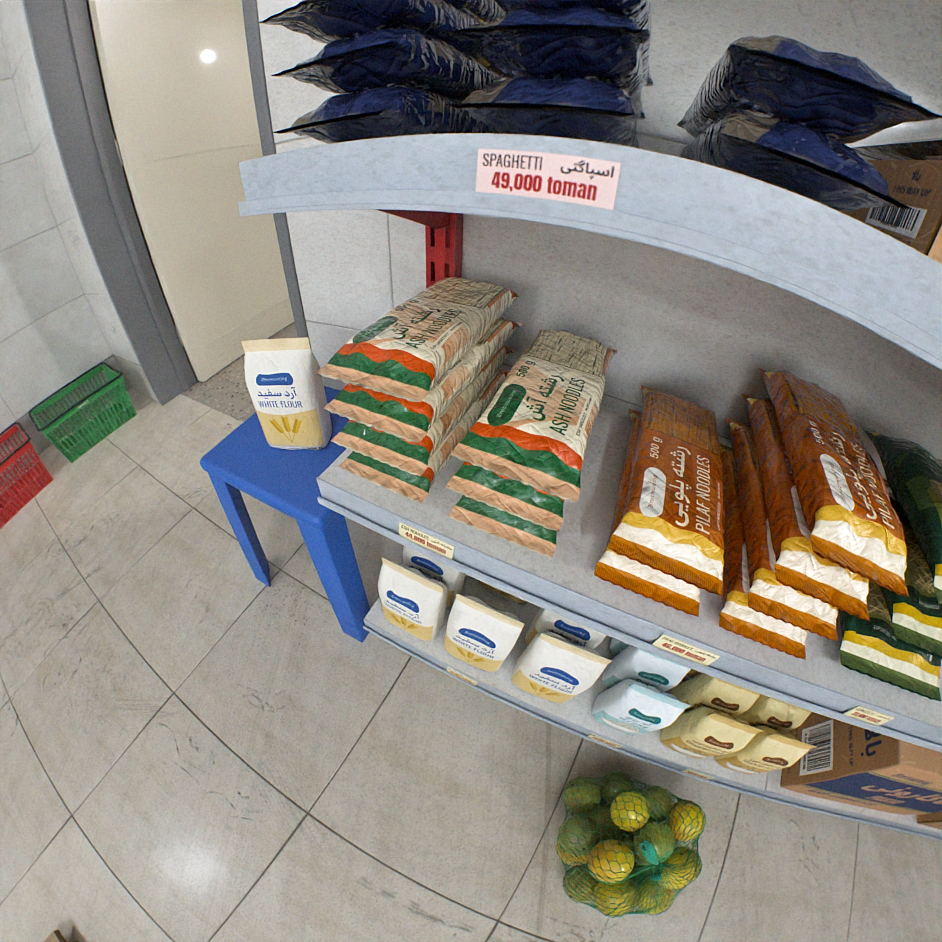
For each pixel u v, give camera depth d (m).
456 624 0.528
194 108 0.989
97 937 0.277
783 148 0.077
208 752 0.600
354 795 0.558
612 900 0.312
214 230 1.350
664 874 0.310
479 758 0.600
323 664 0.748
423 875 0.449
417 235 0.479
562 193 0.123
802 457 0.202
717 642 0.244
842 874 0.241
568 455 0.259
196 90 0.950
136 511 1.069
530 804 0.528
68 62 0.548
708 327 0.354
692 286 0.337
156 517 1.051
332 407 0.331
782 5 0.100
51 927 0.259
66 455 1.243
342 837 0.502
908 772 0.166
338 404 0.333
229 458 0.604
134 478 1.180
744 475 0.294
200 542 0.983
